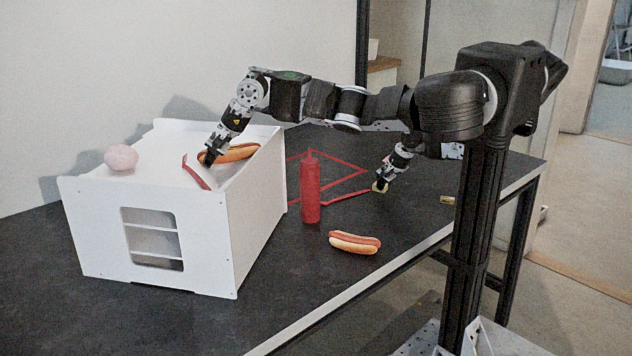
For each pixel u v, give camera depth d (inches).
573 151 138.42
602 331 73.96
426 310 52.22
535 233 99.39
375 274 41.58
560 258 91.34
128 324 35.96
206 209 35.00
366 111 34.52
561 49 74.32
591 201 111.36
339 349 71.51
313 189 47.03
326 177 58.52
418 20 92.75
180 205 35.43
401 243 45.20
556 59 34.82
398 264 43.79
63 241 46.47
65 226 49.02
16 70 47.38
